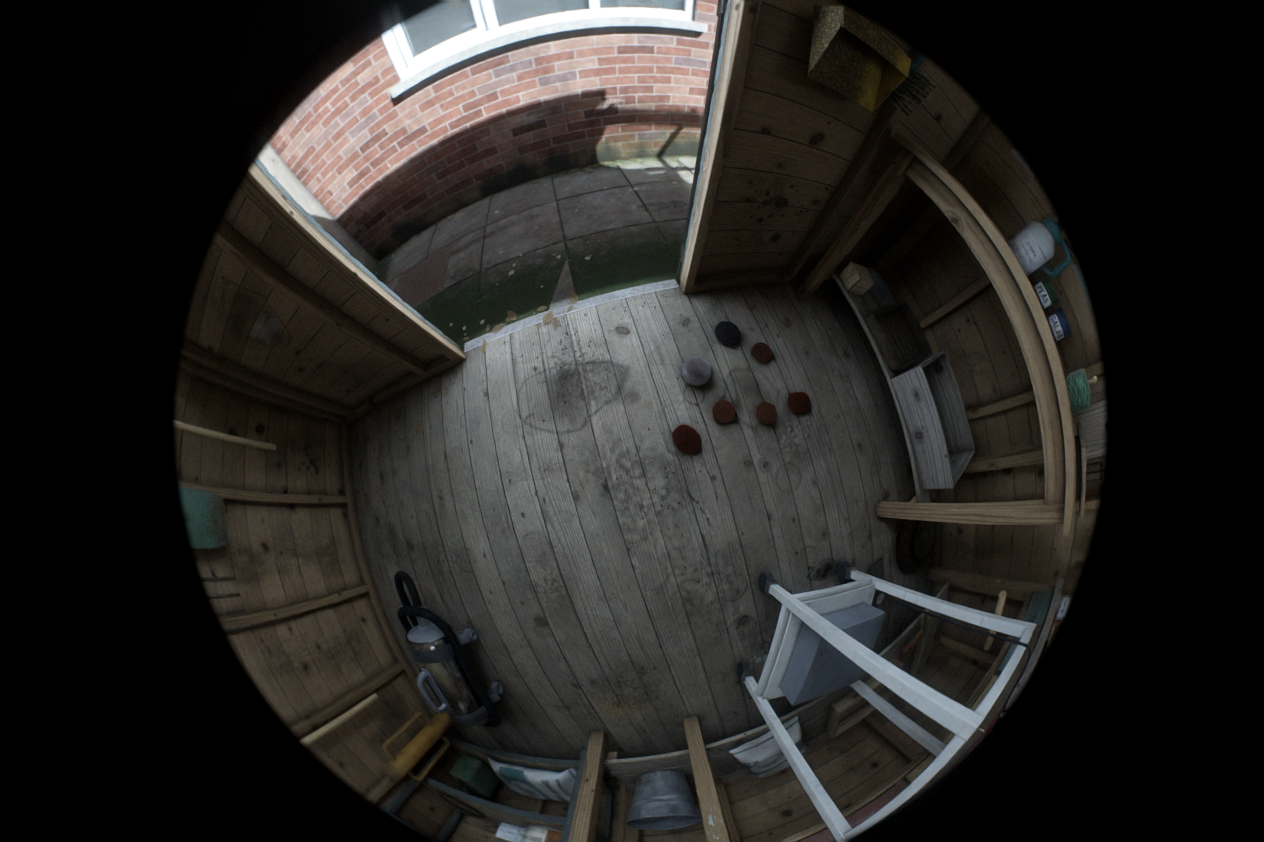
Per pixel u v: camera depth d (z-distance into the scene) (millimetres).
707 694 619
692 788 323
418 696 490
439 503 767
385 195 672
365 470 782
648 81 603
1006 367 274
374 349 556
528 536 754
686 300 924
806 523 759
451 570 716
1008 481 286
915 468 581
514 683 617
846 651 263
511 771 321
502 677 620
